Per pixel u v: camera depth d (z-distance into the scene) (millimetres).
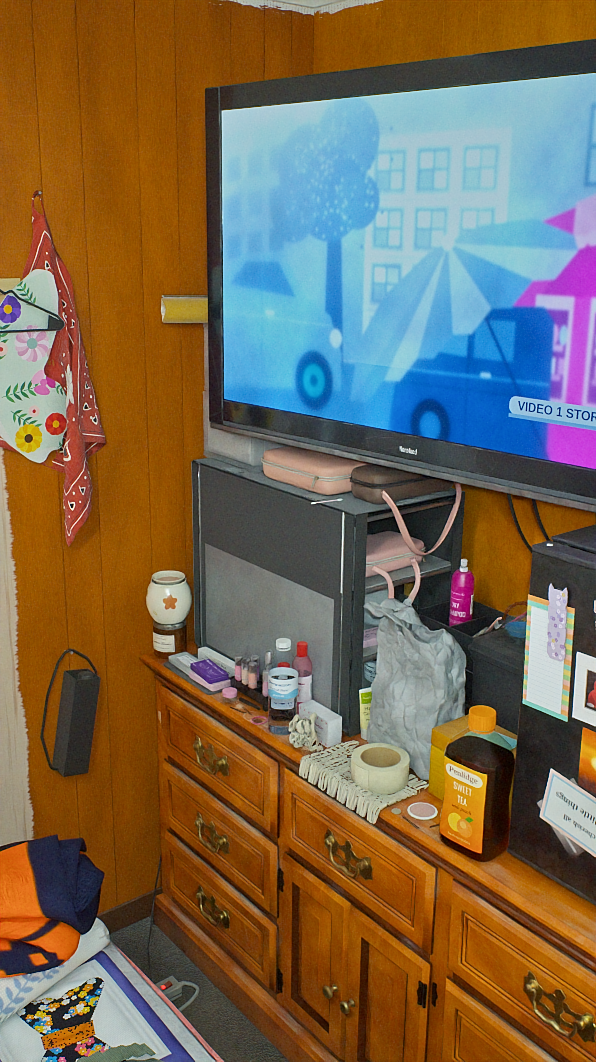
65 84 2135
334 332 1944
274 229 2003
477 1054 1813
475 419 1753
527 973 1678
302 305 1989
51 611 2406
